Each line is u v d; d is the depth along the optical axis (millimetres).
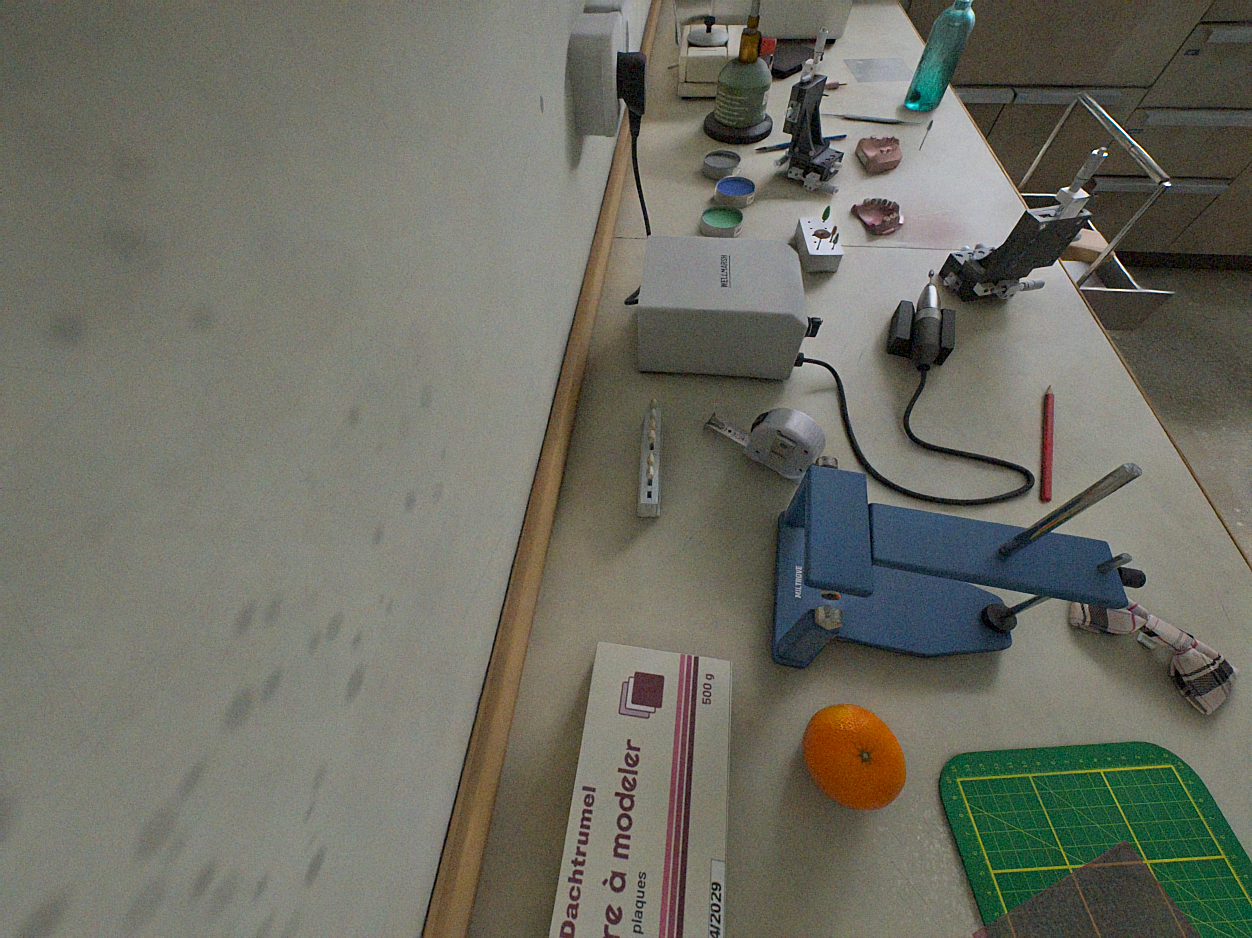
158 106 104
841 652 390
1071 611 398
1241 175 1547
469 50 246
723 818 298
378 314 187
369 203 177
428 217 219
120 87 97
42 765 93
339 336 166
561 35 411
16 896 91
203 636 124
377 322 187
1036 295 617
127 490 104
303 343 150
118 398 101
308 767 168
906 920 302
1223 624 393
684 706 332
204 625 124
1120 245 1766
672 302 485
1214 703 355
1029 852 316
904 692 373
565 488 482
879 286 636
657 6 1168
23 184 84
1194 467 1395
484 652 338
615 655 351
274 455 143
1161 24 1287
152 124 103
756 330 489
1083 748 347
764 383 550
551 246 432
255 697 143
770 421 445
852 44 1103
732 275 506
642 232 721
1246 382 1560
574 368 503
